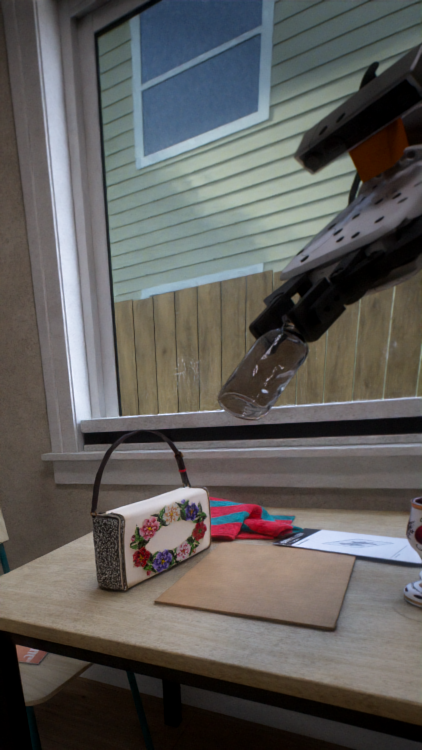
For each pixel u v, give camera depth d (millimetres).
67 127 1281
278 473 1165
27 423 1524
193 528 807
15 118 1239
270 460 1166
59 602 681
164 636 558
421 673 450
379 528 907
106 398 1490
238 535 922
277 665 480
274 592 646
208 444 1257
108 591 707
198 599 643
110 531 672
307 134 396
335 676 454
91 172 1313
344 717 485
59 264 1307
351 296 352
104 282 1384
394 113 346
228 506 1023
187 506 784
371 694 427
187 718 1455
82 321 1412
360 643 509
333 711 489
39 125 1220
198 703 1494
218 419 1224
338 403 1079
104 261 1366
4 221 1356
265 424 1177
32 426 1518
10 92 1243
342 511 1052
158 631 572
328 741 1311
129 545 686
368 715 472
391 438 1048
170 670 578
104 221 1334
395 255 329
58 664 1039
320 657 488
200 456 1223
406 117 384
